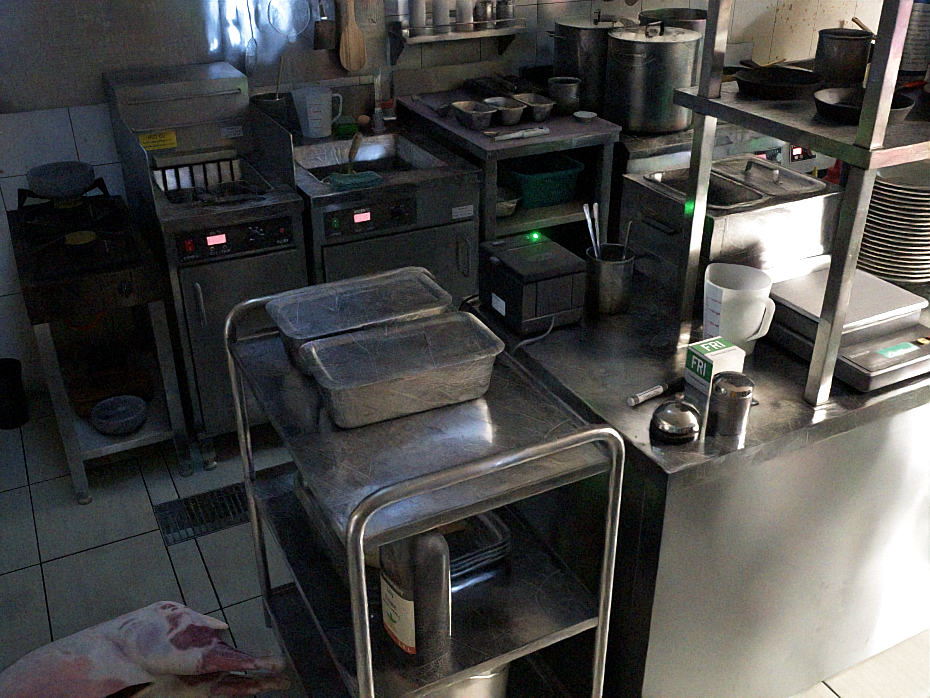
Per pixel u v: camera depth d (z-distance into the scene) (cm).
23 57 282.8
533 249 190.9
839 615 192.1
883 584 195.3
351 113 334.5
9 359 311.2
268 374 167.3
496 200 314.7
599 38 332.9
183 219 248.5
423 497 135.3
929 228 194.6
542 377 176.9
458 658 150.9
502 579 167.3
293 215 265.0
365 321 163.7
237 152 297.9
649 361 177.5
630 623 168.1
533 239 195.9
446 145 363.4
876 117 138.4
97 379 293.8
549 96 315.2
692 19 373.6
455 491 136.6
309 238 274.6
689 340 185.1
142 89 276.5
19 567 250.5
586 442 136.6
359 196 269.7
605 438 138.1
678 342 184.4
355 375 147.8
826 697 211.6
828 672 200.9
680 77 313.2
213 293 261.7
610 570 152.3
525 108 307.8
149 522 267.3
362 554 125.5
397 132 323.2
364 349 155.5
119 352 303.0
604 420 159.7
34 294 240.8
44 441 304.2
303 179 276.8
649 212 202.5
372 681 137.4
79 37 287.5
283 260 267.4
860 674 217.5
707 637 171.9
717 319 175.8
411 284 178.9
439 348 155.8
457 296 301.5
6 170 294.3
